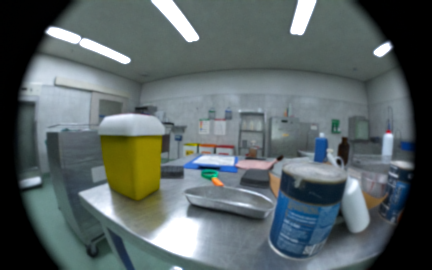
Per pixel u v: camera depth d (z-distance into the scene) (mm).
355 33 939
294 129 2448
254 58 2642
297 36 1610
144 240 145
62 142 476
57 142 465
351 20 758
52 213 736
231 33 1847
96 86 2544
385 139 463
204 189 287
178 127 3629
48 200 890
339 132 2534
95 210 186
